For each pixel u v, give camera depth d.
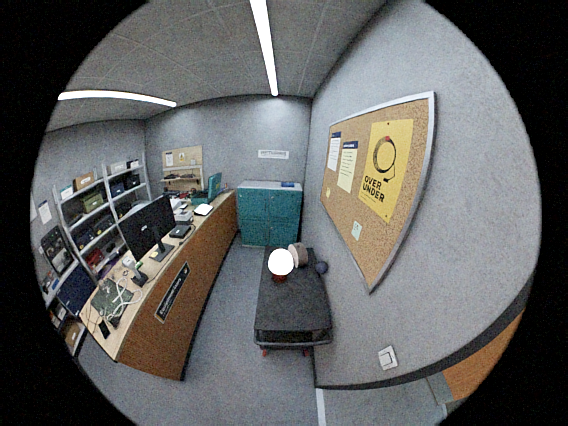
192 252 1.200
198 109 1.746
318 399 0.551
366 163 0.570
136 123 1.415
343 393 0.571
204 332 1.078
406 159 0.325
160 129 1.793
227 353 0.934
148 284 0.609
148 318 0.493
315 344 0.571
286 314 0.739
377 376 0.241
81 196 0.578
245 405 0.465
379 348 0.316
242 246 2.504
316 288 0.927
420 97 0.191
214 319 1.254
